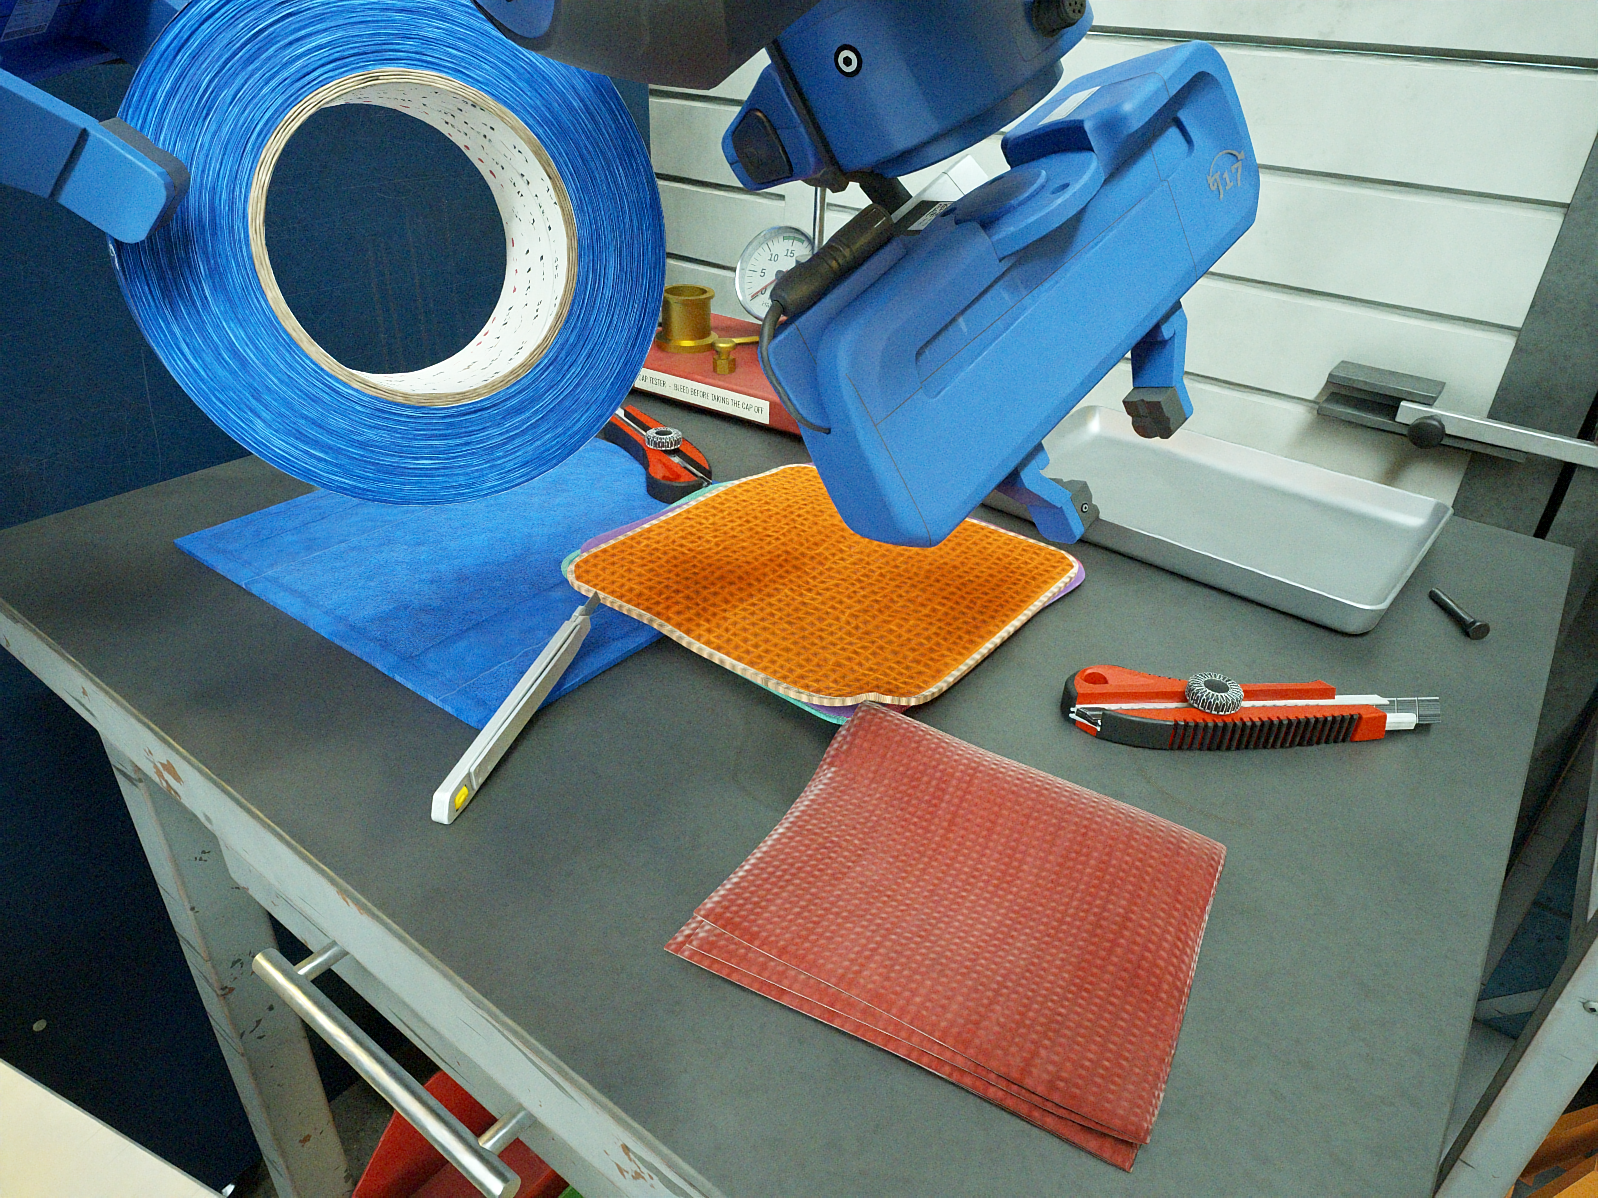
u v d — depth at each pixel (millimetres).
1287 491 663
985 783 386
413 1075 1248
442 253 797
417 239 776
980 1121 289
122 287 256
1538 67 819
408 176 754
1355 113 898
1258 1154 284
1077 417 726
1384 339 952
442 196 781
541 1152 454
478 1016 326
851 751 406
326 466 270
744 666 462
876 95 280
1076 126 328
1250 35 923
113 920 764
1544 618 545
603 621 497
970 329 313
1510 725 461
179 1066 854
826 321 298
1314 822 401
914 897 352
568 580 529
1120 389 1123
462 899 350
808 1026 313
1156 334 372
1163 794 412
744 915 340
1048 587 535
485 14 199
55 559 534
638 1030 310
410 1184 898
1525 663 506
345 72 248
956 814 379
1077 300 333
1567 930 1112
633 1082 295
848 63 276
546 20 178
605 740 426
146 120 229
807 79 289
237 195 242
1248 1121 292
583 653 473
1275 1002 328
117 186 215
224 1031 712
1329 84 901
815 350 297
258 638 480
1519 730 458
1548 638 527
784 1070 300
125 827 747
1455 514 971
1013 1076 293
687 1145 280
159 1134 860
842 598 516
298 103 246
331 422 267
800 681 453
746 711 447
